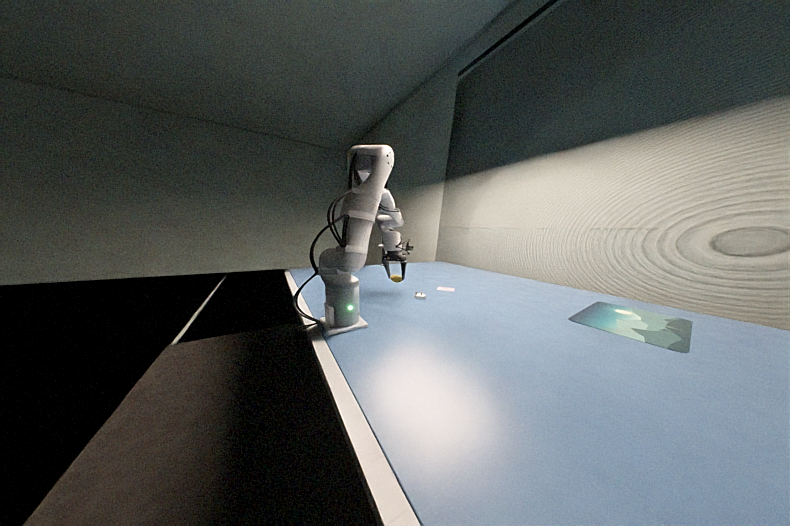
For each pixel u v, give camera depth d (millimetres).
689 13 838
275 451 738
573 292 1093
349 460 717
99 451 720
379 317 703
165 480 645
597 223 1149
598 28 1052
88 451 719
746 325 734
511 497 233
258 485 640
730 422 339
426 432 306
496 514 219
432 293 996
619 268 1099
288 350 1346
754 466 274
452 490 238
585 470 263
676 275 948
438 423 321
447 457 273
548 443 295
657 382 428
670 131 912
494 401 366
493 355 505
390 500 229
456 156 1885
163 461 696
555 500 232
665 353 538
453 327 646
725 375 457
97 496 602
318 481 655
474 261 1868
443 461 268
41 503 584
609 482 251
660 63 911
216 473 667
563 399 376
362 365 452
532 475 255
